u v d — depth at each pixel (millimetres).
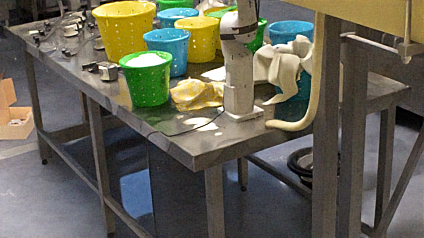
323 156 2115
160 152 3993
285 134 2142
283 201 3414
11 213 3420
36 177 3773
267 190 3524
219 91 2464
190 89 2489
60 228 3273
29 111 4363
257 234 3152
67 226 3288
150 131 2201
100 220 3328
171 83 2640
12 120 4487
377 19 1171
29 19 7046
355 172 2215
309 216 3271
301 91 2383
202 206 3409
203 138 2152
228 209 3370
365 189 3477
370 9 1180
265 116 2287
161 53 2489
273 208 3357
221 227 2178
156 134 2165
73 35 3384
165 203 3453
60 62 2980
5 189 3658
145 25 2875
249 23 2143
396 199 1984
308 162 3493
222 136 2158
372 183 3530
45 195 3580
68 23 3358
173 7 3254
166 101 2466
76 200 3518
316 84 1861
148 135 2147
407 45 1092
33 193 3605
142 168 3818
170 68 2440
